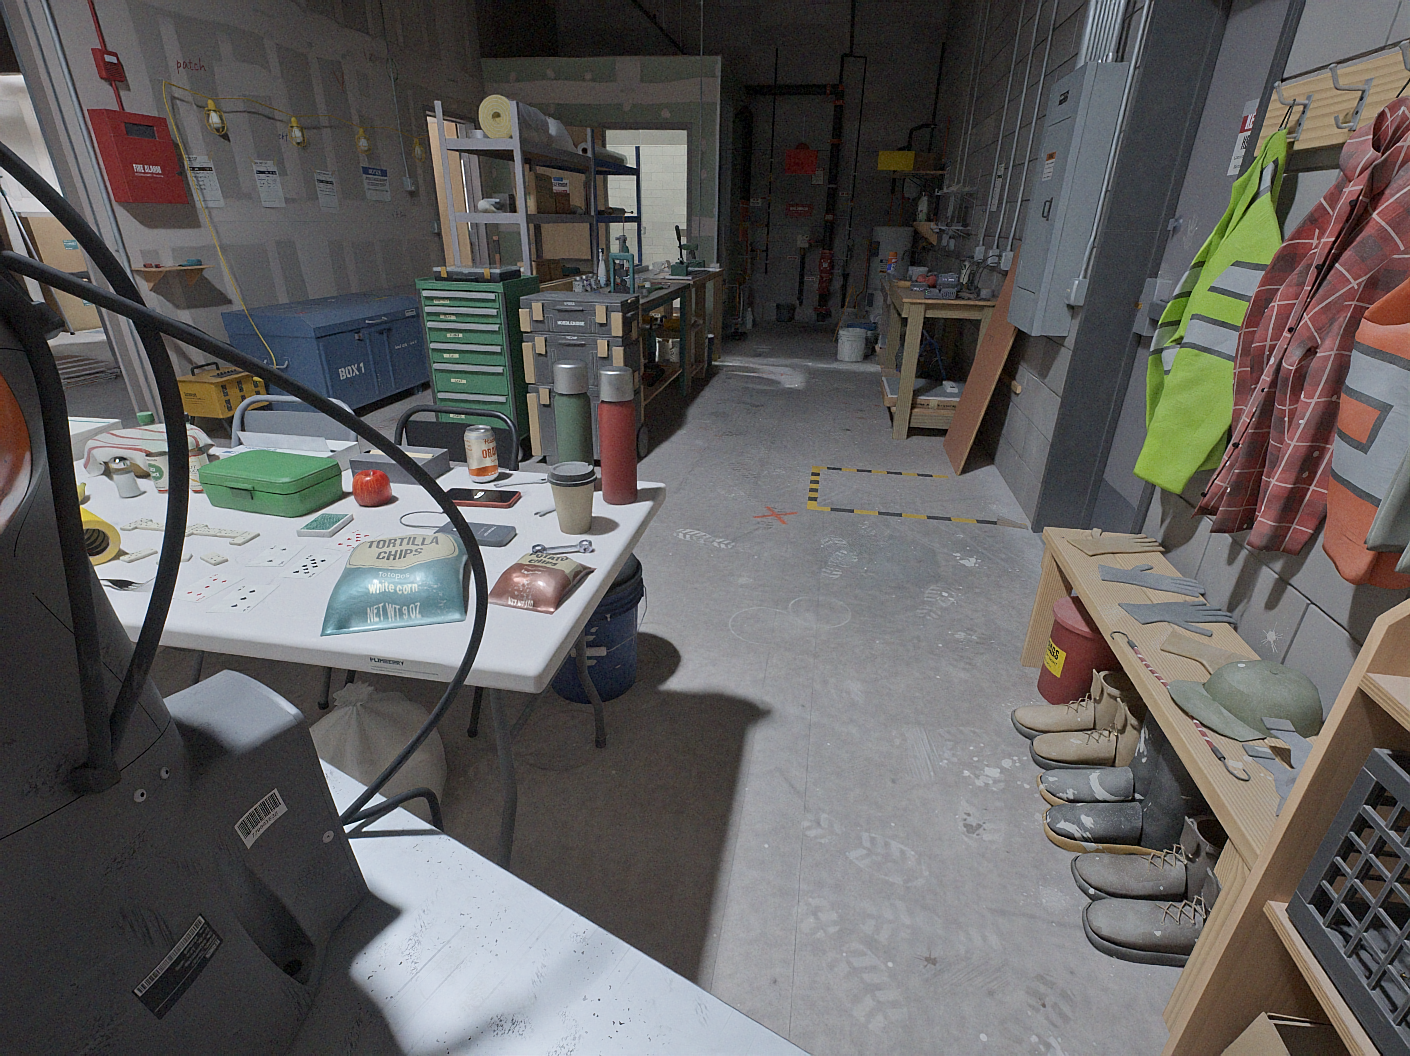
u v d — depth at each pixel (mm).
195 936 344
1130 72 2562
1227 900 1105
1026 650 2223
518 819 1643
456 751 1846
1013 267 3914
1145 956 1338
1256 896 914
